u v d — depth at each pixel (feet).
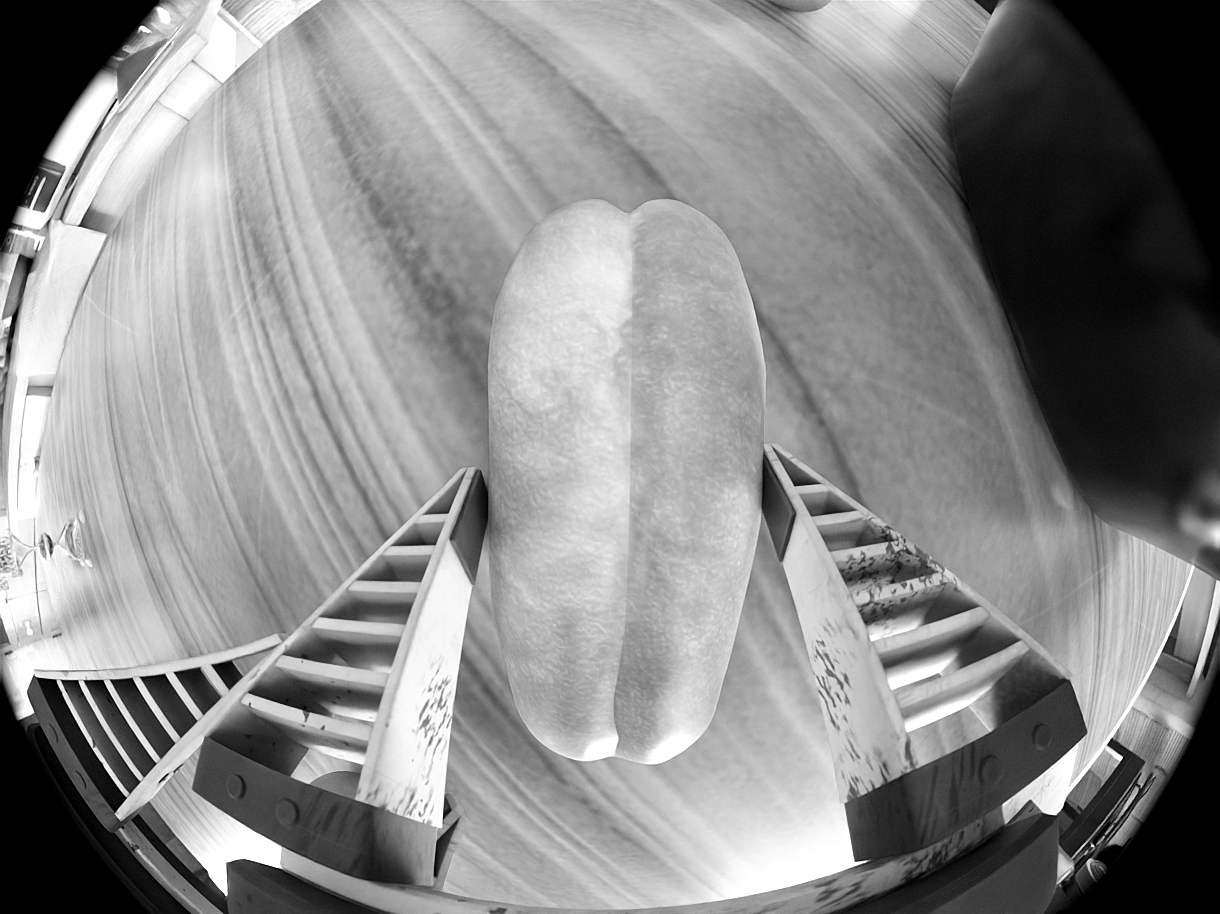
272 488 0.469
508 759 0.465
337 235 0.451
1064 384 0.309
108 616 0.539
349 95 0.442
